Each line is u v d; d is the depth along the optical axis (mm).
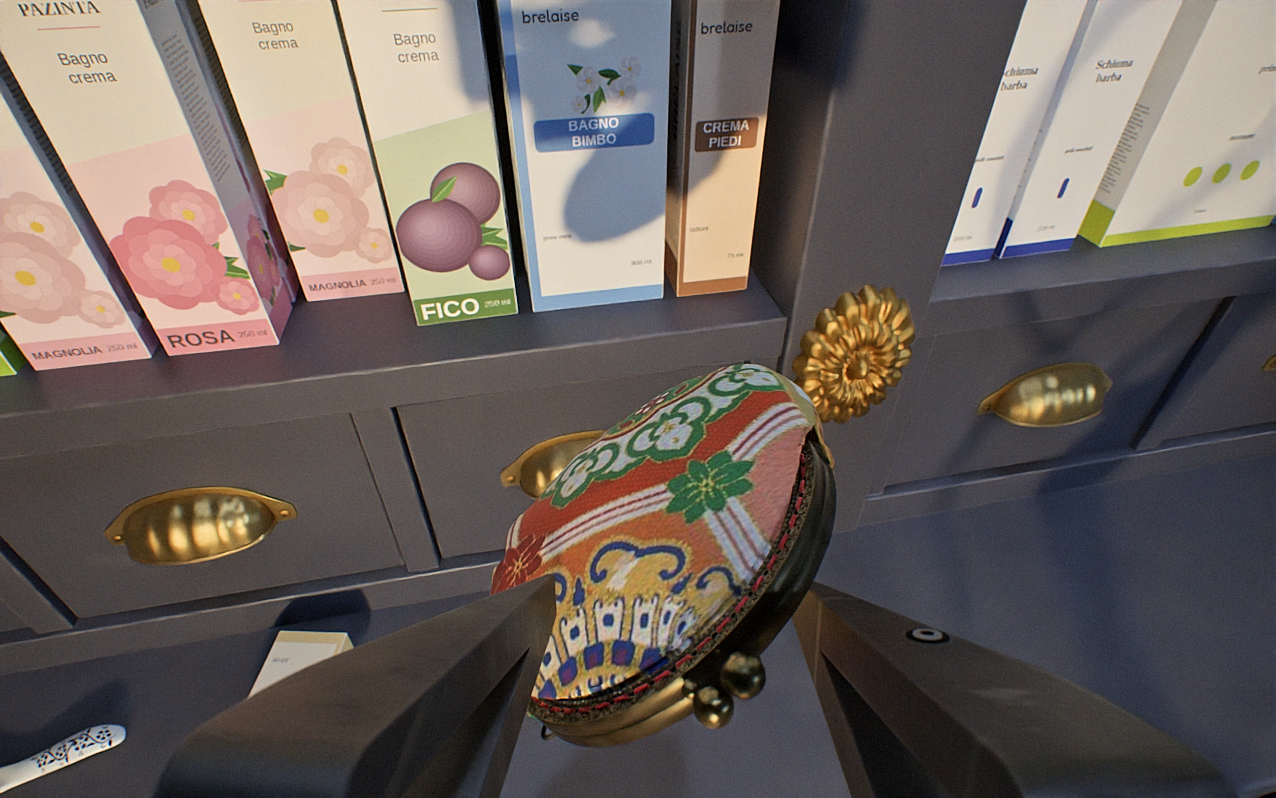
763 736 456
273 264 419
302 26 353
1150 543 574
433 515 492
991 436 564
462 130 359
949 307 450
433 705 84
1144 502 609
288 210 411
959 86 350
